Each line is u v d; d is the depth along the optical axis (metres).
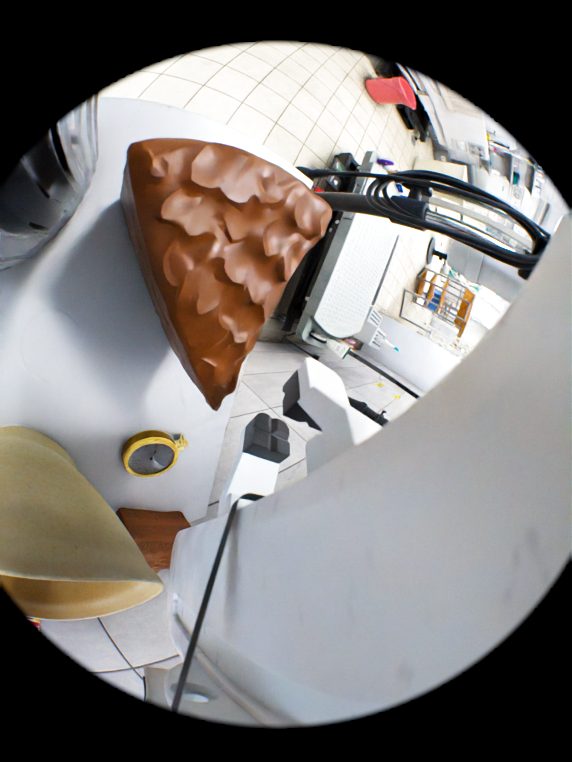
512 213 0.064
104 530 0.059
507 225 2.089
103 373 0.101
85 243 0.057
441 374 1.721
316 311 0.957
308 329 1.036
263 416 0.094
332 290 0.942
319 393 0.056
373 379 1.445
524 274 0.103
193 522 0.287
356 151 0.735
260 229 0.057
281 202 0.054
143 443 0.133
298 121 0.464
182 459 0.193
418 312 3.567
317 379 0.068
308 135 0.552
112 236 0.066
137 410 0.132
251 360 0.959
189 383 0.154
